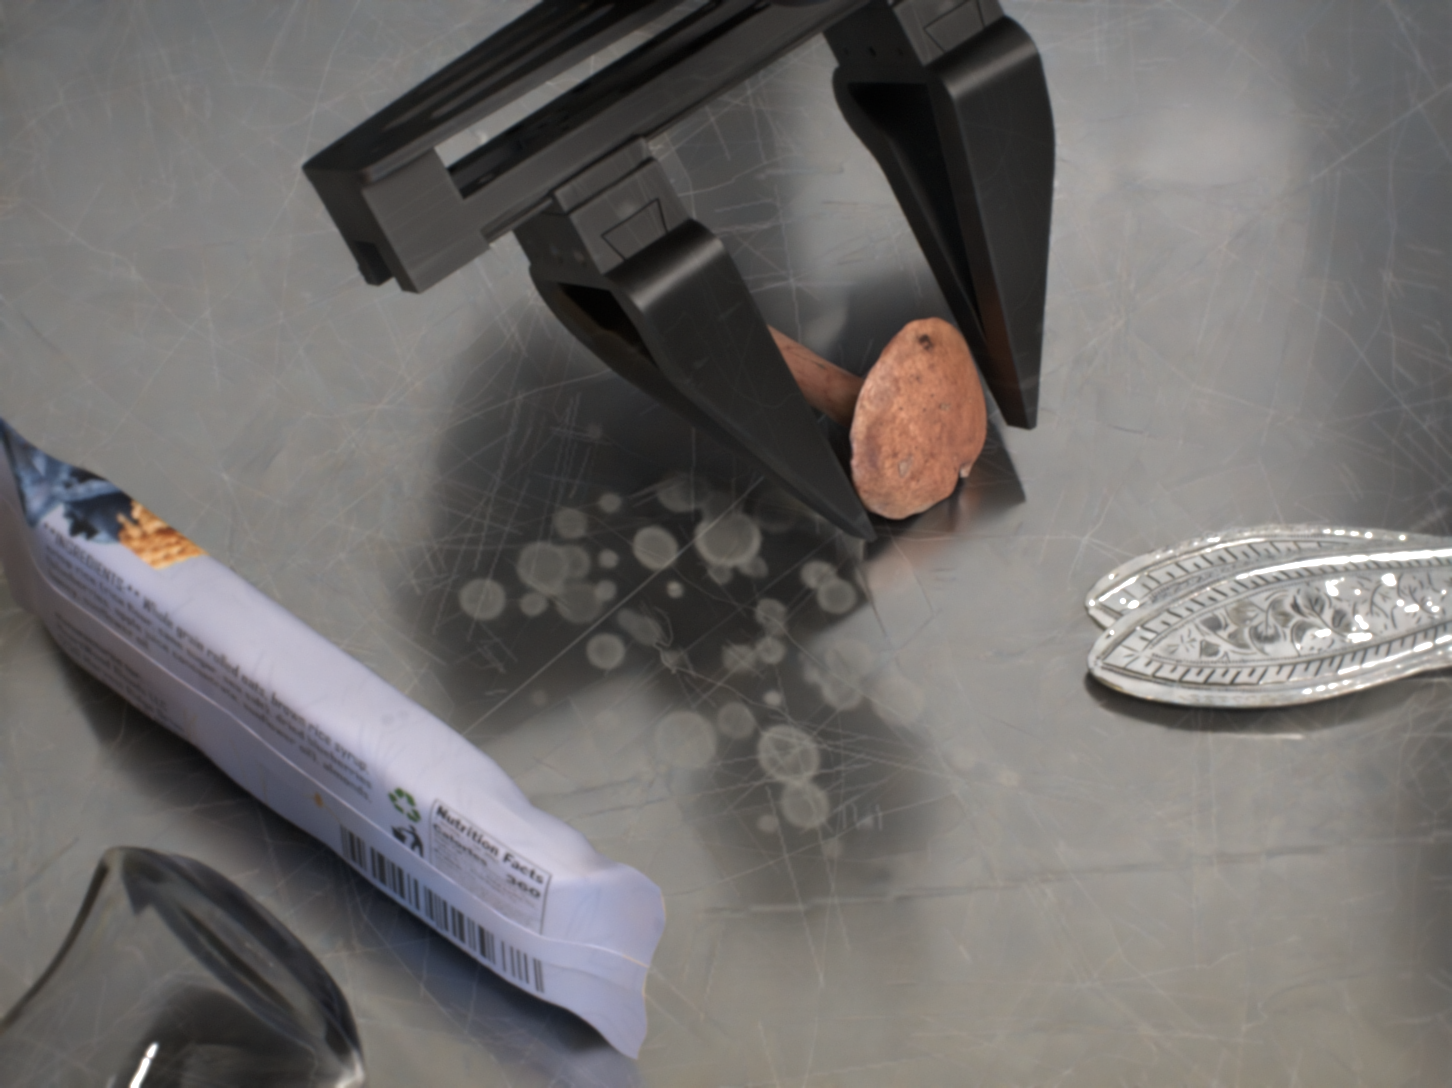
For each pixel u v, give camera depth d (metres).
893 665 0.653
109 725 0.650
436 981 0.622
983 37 0.628
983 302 0.655
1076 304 0.695
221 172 0.716
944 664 0.653
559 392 0.686
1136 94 0.722
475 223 0.600
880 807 0.638
